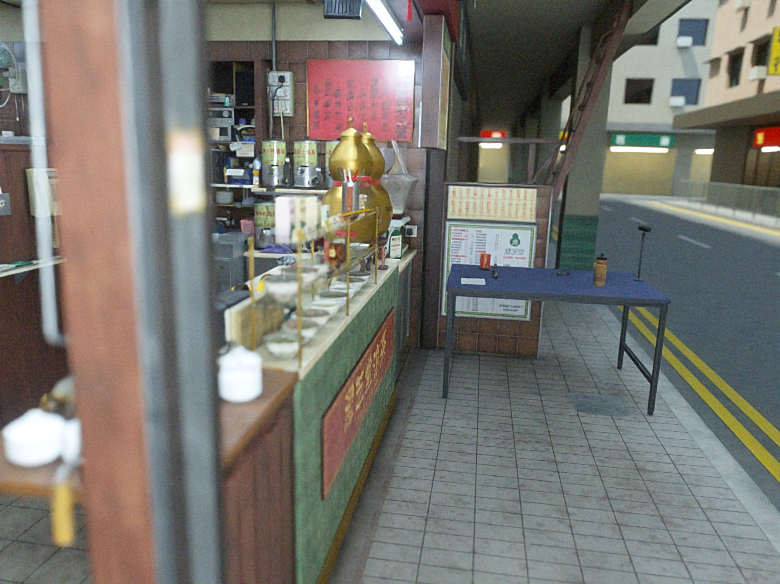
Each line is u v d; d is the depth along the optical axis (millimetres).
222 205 4454
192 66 815
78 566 2124
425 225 4550
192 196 835
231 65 4502
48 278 847
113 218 806
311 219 1964
